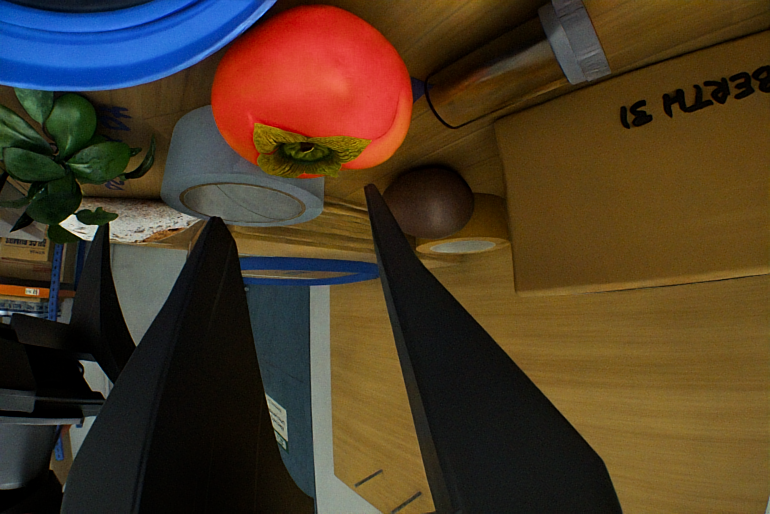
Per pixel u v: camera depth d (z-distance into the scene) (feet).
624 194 0.378
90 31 0.243
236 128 0.313
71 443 4.365
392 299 0.175
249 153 0.357
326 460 2.583
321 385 2.762
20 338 0.331
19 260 3.674
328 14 0.258
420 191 0.718
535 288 0.475
